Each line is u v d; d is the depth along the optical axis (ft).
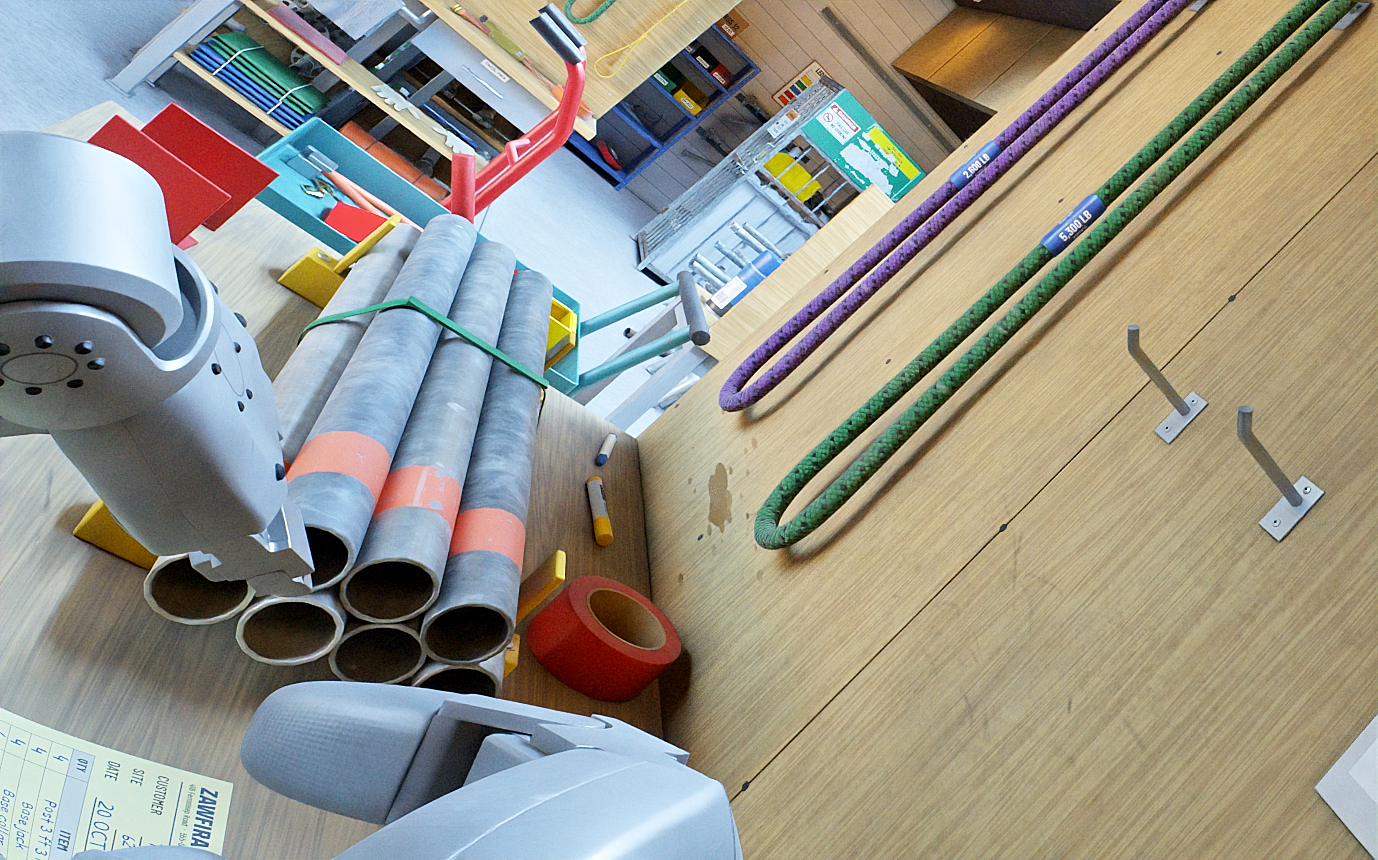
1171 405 2.537
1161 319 2.825
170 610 1.585
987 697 2.179
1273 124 3.256
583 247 17.260
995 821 1.942
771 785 2.350
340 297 2.697
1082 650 2.127
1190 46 4.061
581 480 3.537
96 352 0.683
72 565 1.627
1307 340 2.432
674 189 25.804
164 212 0.746
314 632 1.780
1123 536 2.301
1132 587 2.176
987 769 2.041
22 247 0.616
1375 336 2.315
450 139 10.555
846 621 2.634
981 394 3.060
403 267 2.948
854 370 3.643
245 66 9.102
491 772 0.528
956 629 2.384
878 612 2.588
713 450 3.814
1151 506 2.320
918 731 2.218
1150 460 2.434
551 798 0.409
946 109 26.804
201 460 0.840
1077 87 4.008
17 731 1.308
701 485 3.659
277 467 0.955
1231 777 1.743
